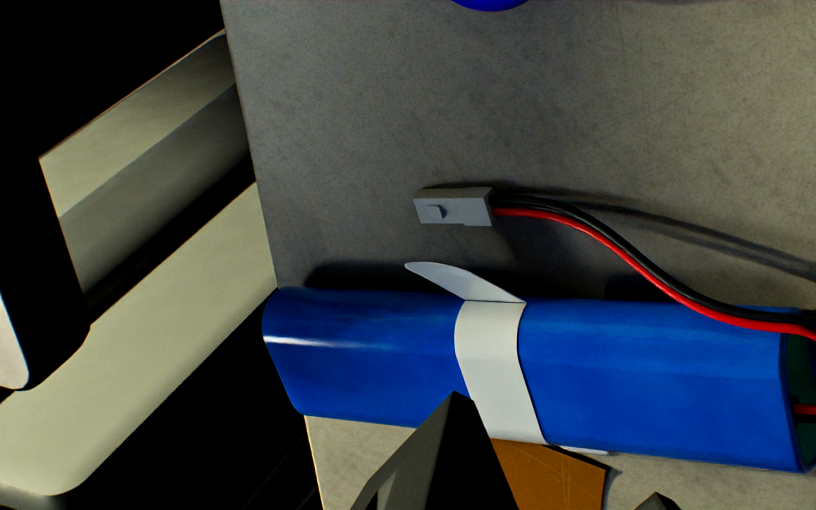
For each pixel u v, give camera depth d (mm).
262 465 735
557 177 250
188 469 748
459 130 256
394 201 277
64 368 690
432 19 243
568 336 251
